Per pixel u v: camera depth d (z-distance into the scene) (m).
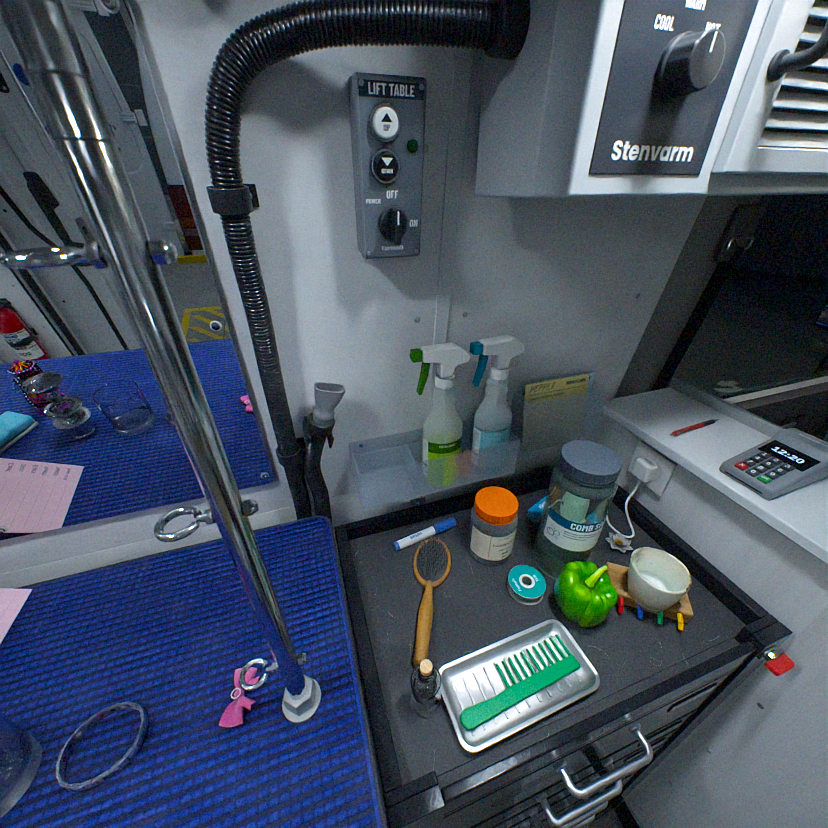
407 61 0.375
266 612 0.324
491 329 0.613
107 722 0.421
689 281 0.769
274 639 0.346
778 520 0.531
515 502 0.633
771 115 0.318
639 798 0.952
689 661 0.534
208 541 0.634
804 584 0.531
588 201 0.530
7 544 0.565
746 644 0.535
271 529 0.658
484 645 0.554
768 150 0.327
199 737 0.409
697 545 0.678
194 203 0.389
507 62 0.340
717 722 0.702
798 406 1.267
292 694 0.408
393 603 0.611
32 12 0.127
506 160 0.367
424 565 0.653
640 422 0.748
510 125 0.352
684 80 0.263
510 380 0.699
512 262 0.550
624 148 0.295
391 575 0.655
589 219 0.548
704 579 0.632
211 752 0.397
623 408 0.796
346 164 0.411
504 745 0.455
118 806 0.364
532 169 0.333
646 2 0.249
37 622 0.517
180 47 0.321
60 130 0.143
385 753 0.424
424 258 0.504
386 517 0.729
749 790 0.664
